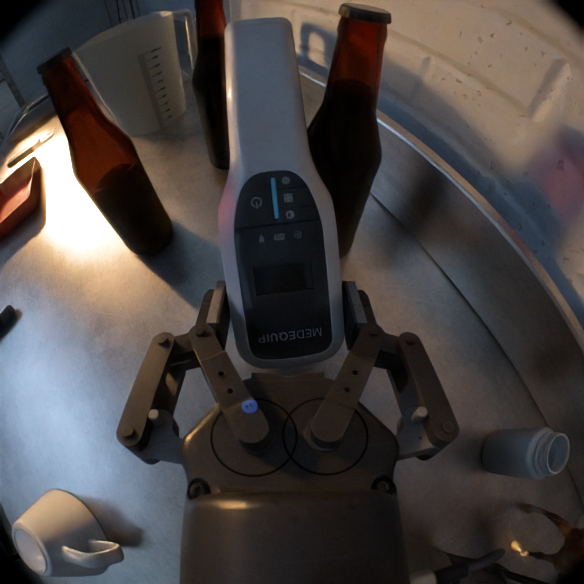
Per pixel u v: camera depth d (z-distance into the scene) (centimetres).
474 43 15.4
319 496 5.9
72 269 27.7
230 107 12.8
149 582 14.7
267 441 9.1
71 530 13.6
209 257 28.6
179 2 52.3
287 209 14.2
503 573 9.6
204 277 27.7
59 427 20.4
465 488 19.8
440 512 19.0
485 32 13.6
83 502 17.5
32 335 24.0
